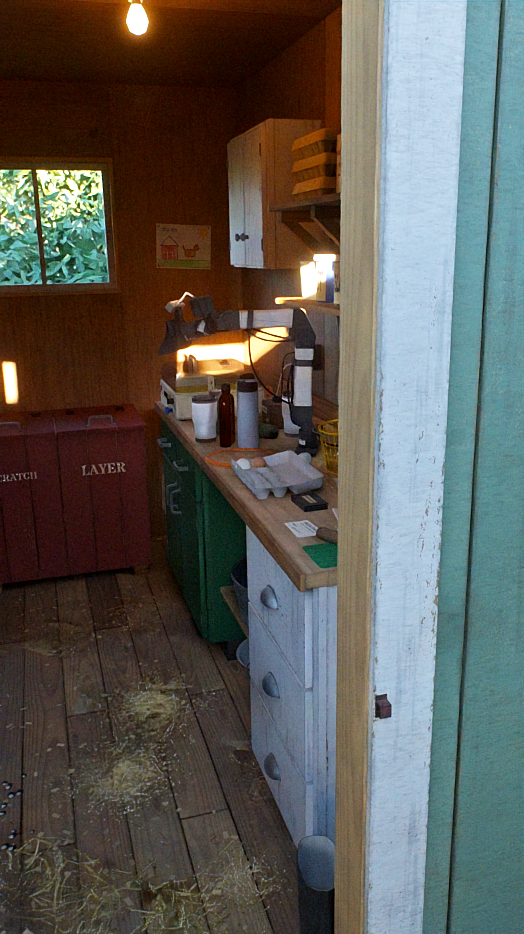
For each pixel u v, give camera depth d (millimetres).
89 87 3574
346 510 972
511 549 976
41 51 3005
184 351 4021
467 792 1062
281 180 2771
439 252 826
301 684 1732
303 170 2515
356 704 1003
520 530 973
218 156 3819
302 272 2659
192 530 2906
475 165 830
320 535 1755
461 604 976
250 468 2244
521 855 1125
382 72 776
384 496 884
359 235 855
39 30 2720
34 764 2373
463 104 808
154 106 3675
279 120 2715
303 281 2664
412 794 1013
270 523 1887
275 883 1912
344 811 1089
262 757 2150
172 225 3839
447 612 973
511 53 809
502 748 1060
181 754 2407
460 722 1034
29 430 3453
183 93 3698
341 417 959
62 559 3601
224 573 2843
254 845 2035
